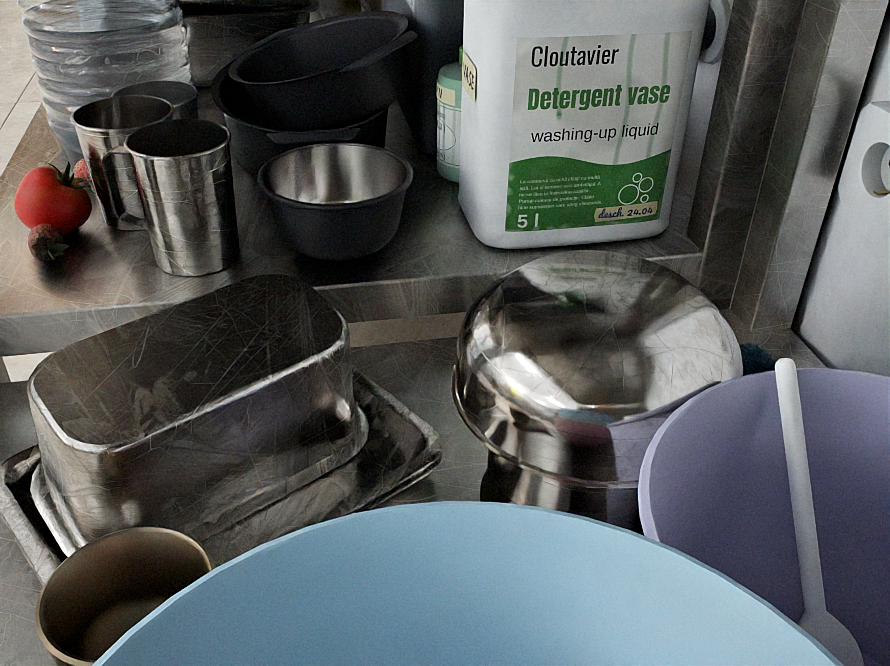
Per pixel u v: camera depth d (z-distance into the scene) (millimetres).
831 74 617
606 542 257
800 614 492
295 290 576
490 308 491
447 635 268
